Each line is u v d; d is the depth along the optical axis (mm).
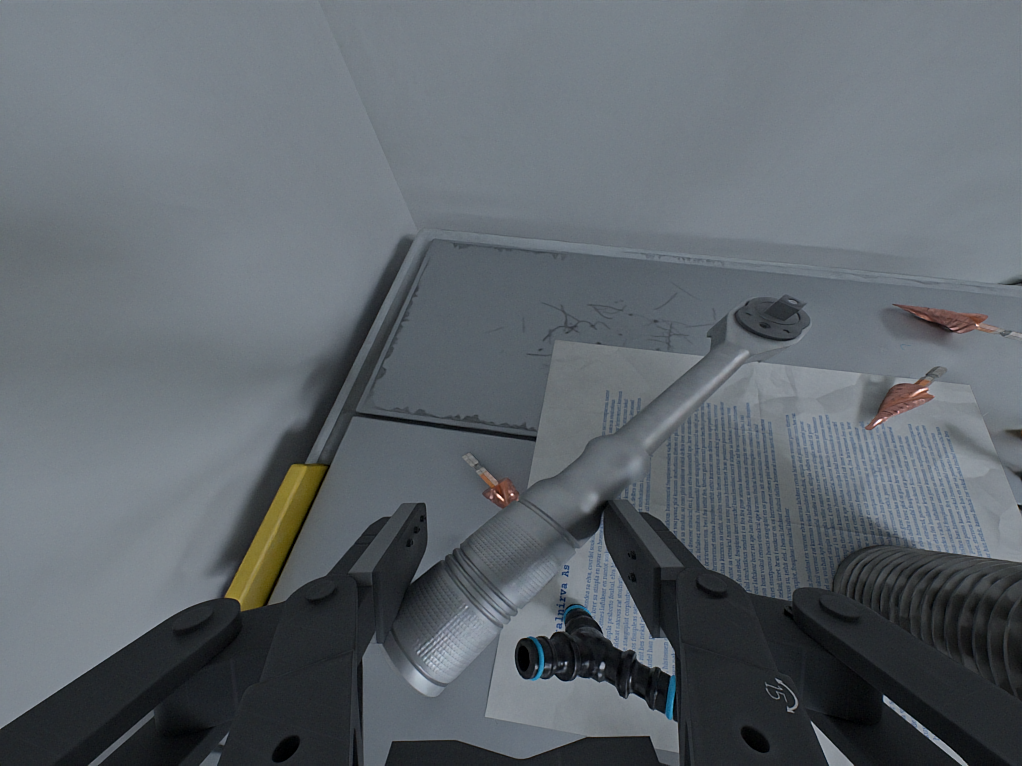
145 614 197
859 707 51
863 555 199
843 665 51
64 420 144
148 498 184
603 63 231
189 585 222
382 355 270
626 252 330
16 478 133
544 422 244
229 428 225
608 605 196
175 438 191
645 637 190
